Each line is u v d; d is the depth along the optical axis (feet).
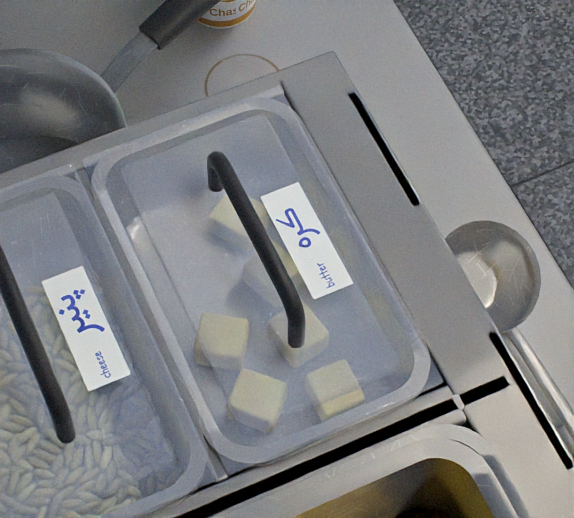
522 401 2.221
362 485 2.109
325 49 3.497
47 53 3.112
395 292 2.294
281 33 3.519
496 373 2.243
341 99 2.485
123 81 3.117
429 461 2.141
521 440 2.191
